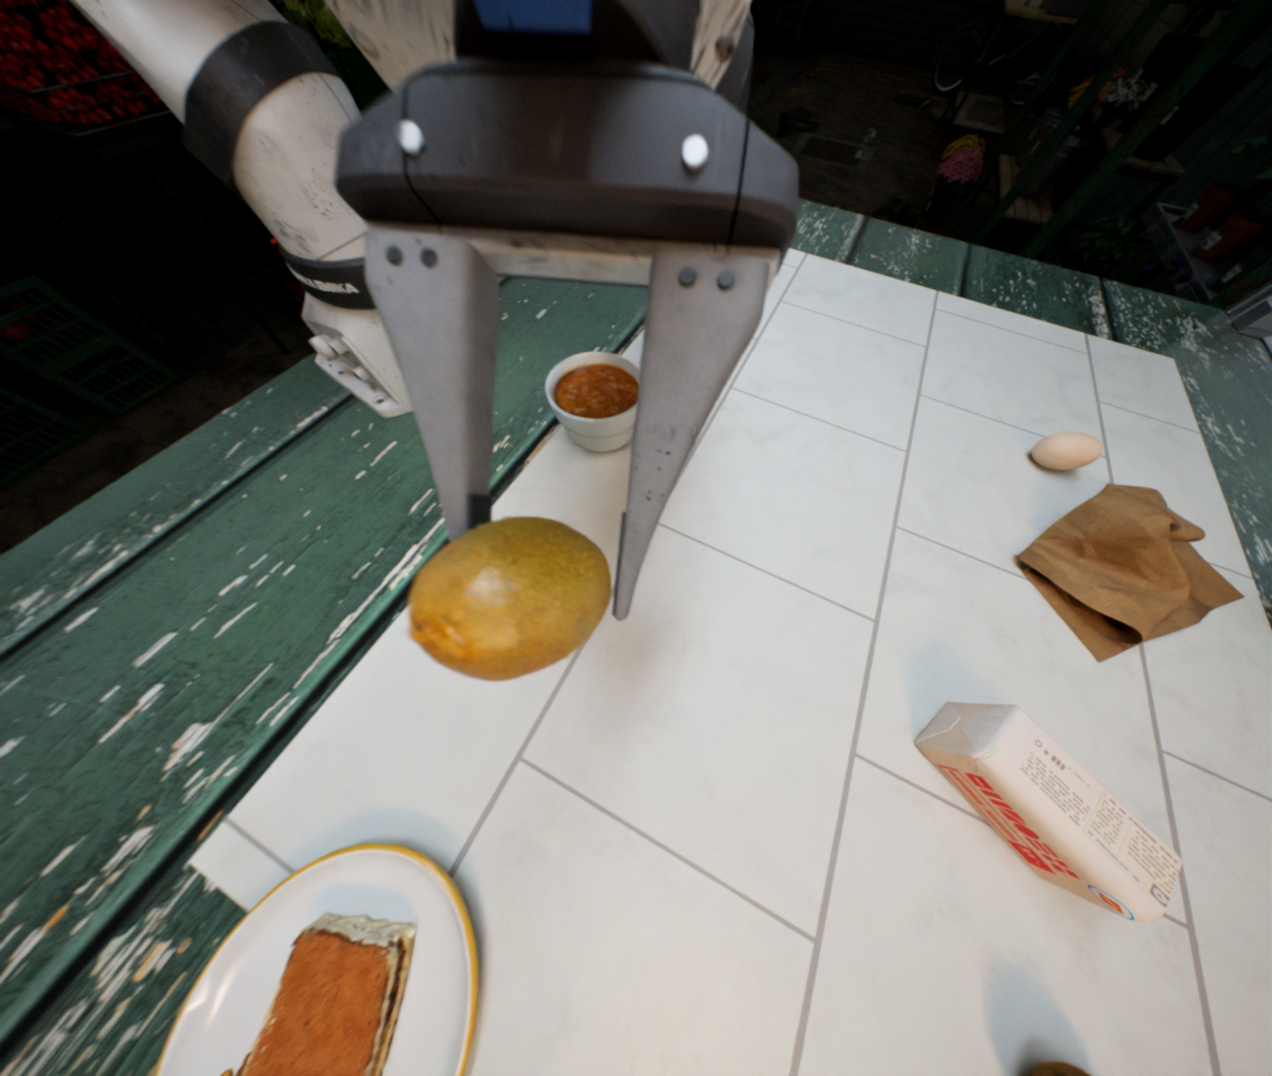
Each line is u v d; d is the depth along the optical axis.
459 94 0.073
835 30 5.095
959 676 0.282
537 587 0.070
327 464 0.347
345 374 0.392
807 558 0.324
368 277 0.088
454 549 0.072
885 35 4.964
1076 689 0.282
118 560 0.292
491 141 0.074
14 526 1.208
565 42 0.069
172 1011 0.184
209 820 0.219
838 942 0.208
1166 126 1.726
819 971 0.202
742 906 0.213
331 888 0.203
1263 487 0.394
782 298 0.522
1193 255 1.149
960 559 0.331
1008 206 2.032
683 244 0.084
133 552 0.296
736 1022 0.191
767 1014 0.193
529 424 0.384
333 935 0.182
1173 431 0.429
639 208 0.077
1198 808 0.248
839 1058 0.187
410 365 0.091
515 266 0.093
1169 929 0.217
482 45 0.071
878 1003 0.197
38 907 0.199
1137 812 0.245
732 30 0.090
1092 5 2.050
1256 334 0.534
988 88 4.668
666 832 0.227
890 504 0.357
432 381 0.091
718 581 0.309
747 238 0.081
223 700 0.250
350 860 0.204
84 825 0.216
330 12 1.341
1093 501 0.314
